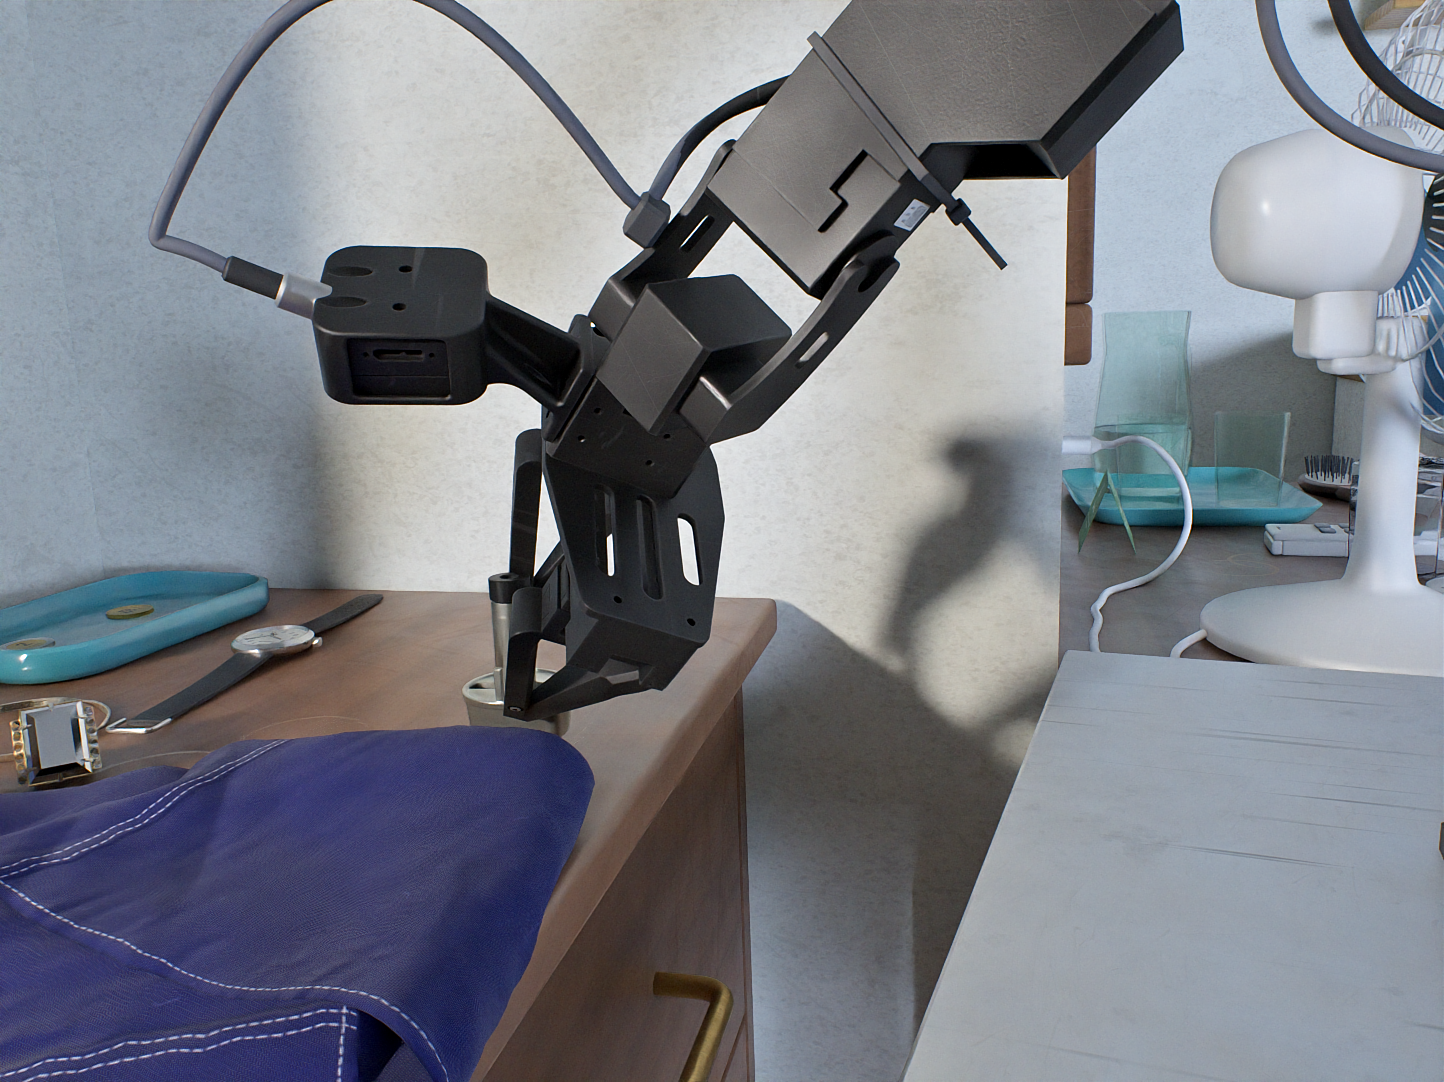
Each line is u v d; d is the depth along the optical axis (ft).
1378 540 2.507
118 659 1.905
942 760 2.265
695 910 1.905
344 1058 0.844
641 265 1.136
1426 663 2.268
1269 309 6.486
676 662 1.158
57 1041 0.860
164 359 2.463
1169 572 3.308
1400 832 1.297
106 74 2.367
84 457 2.541
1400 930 1.100
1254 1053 0.930
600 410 1.187
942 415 2.139
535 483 1.435
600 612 1.098
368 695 1.734
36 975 0.935
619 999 1.517
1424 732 1.583
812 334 1.089
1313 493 4.458
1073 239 2.493
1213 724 1.639
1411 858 1.237
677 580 1.188
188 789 1.196
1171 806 1.383
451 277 1.134
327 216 2.323
